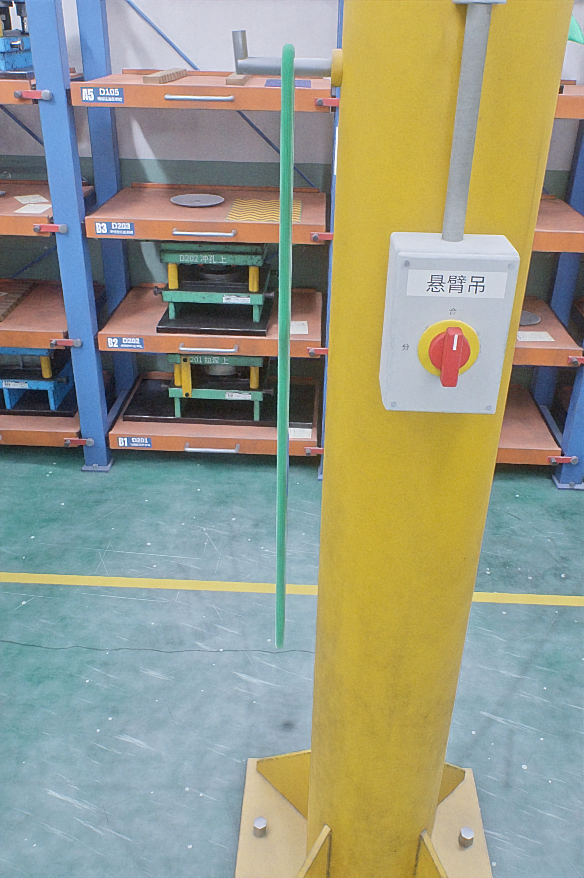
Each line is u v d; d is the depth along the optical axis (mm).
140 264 3669
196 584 2709
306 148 3386
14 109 3357
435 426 1060
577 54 3167
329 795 1507
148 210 3024
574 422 3180
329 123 3333
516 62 850
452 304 872
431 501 1120
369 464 1116
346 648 1302
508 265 848
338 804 1495
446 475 1103
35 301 3426
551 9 844
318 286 3686
